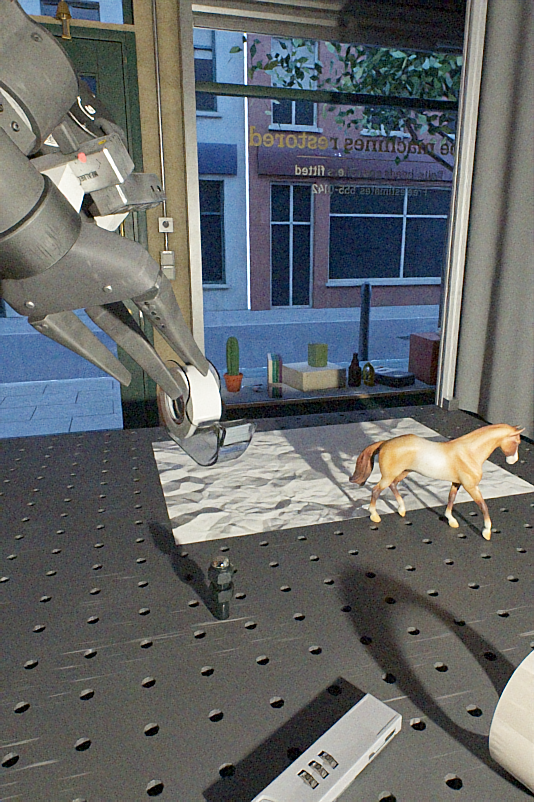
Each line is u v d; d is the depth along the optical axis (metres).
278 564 0.667
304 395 2.665
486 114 1.145
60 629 0.551
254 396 2.650
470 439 0.705
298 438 1.108
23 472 0.943
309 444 1.074
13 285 0.363
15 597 0.603
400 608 0.582
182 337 0.414
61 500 0.837
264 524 0.761
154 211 2.690
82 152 0.355
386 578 0.636
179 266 2.790
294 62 6.557
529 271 1.065
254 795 0.383
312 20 2.590
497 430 0.696
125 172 0.366
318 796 0.365
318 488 0.875
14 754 0.416
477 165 1.183
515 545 0.706
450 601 0.594
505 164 1.114
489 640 0.534
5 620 0.565
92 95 0.446
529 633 0.544
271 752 0.416
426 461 0.711
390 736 0.423
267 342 7.574
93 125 0.427
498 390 1.174
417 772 0.399
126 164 0.368
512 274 1.107
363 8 2.637
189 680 0.486
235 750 0.417
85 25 2.417
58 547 0.704
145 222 2.681
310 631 0.548
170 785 0.390
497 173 1.141
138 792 0.385
